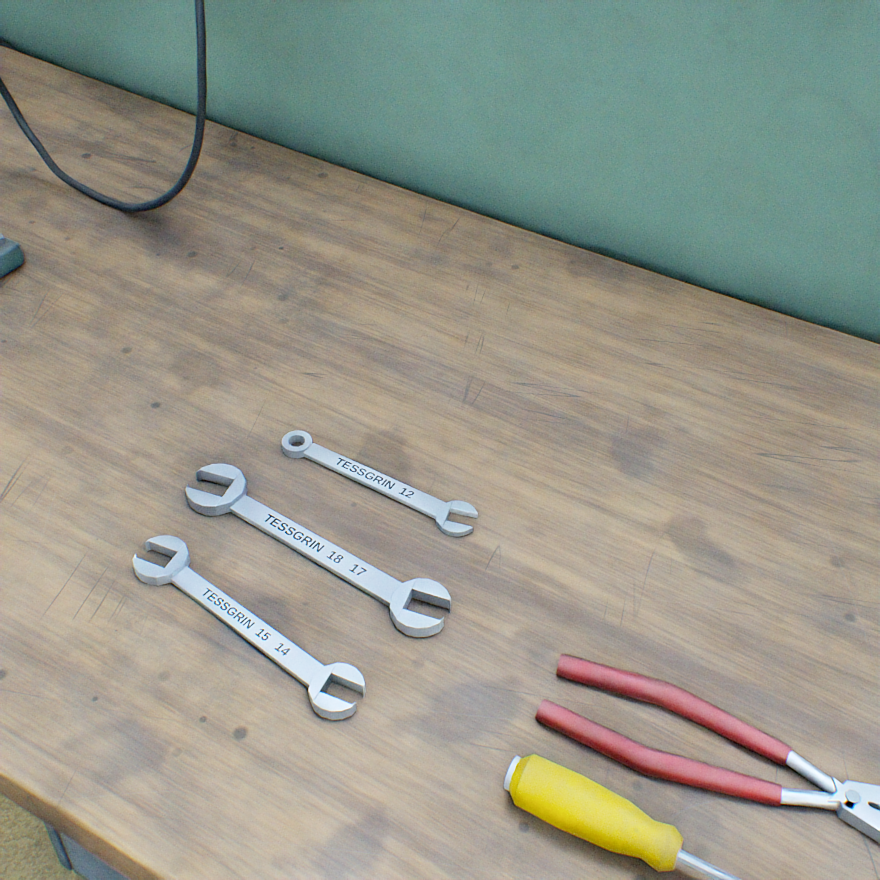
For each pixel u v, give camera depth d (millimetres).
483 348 955
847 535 807
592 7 938
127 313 989
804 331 969
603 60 960
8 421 892
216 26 1171
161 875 635
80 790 670
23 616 759
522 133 1045
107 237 1070
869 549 798
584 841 646
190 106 1261
